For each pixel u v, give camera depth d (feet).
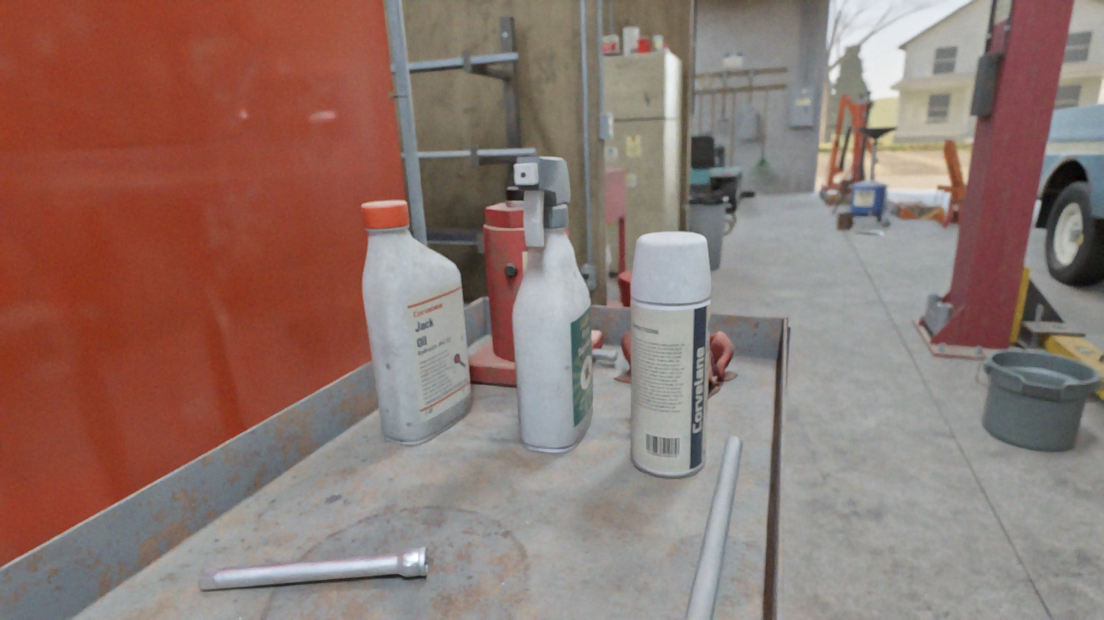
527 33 8.055
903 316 10.936
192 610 1.220
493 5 8.112
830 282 13.530
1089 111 11.963
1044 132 8.093
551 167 1.597
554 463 1.714
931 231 19.289
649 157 13.772
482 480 1.643
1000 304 8.860
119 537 1.287
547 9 7.869
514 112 8.180
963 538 5.062
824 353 9.316
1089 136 11.620
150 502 1.347
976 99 8.616
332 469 1.732
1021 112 8.120
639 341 1.551
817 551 4.981
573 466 1.694
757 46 31.550
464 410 2.013
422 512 1.512
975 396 7.652
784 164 32.719
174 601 1.247
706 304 1.510
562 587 1.240
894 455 6.372
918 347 9.399
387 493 1.601
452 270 1.887
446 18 8.406
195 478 1.449
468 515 1.492
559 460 1.728
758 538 1.363
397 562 1.267
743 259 16.314
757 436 1.816
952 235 18.465
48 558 1.161
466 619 1.168
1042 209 13.644
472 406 2.104
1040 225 13.735
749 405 2.022
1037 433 6.282
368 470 1.718
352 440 1.898
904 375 8.380
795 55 31.038
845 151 28.814
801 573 4.743
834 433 6.881
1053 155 13.065
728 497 1.440
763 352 2.405
